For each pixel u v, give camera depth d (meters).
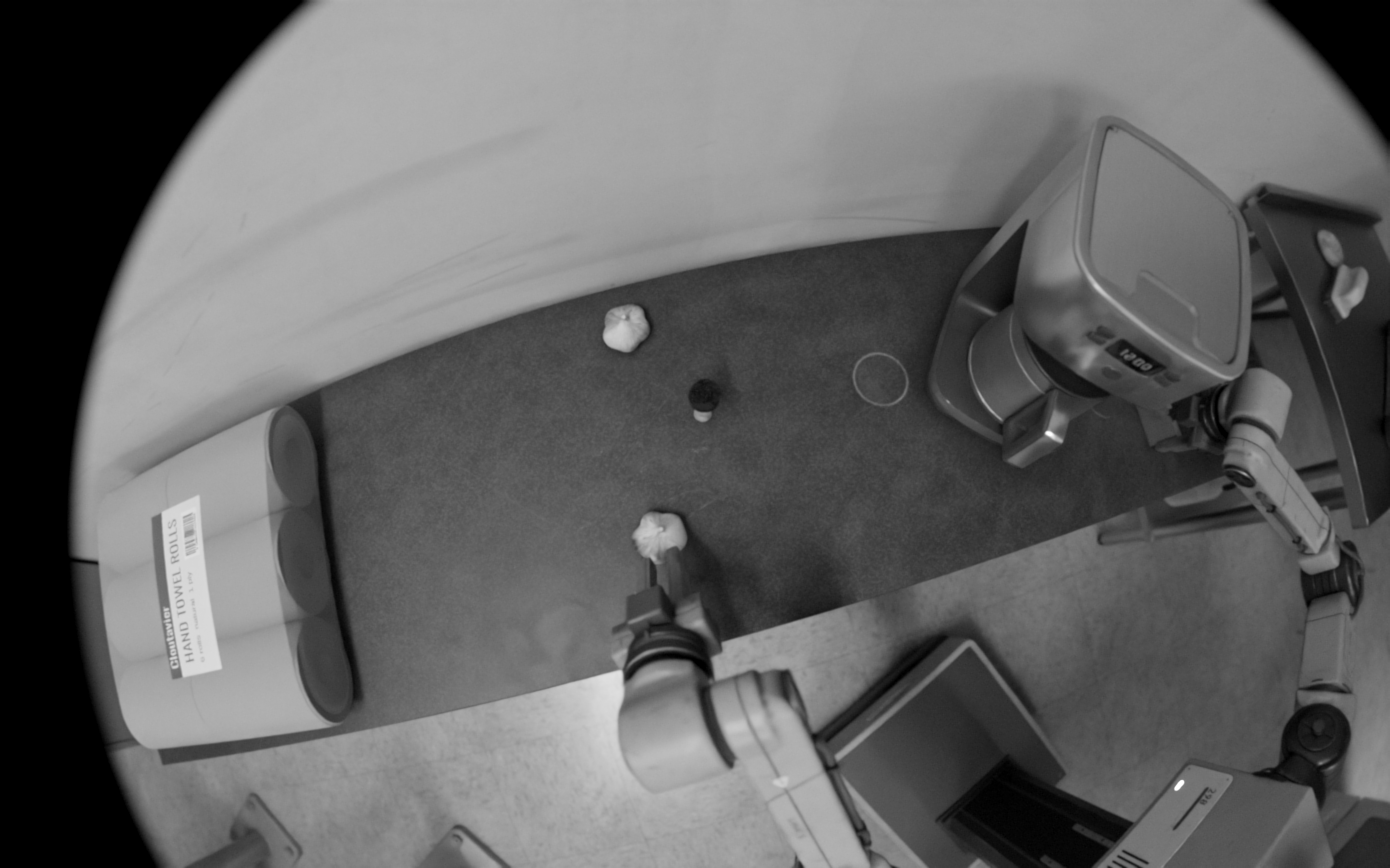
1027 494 0.767
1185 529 1.257
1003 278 0.659
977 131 0.572
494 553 0.670
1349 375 0.751
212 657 0.484
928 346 0.769
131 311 0.313
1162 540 1.668
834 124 0.524
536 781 1.365
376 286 0.530
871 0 0.354
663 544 0.667
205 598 0.489
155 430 0.515
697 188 0.582
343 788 1.274
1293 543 0.577
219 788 1.186
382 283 0.530
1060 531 0.769
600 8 0.305
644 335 0.699
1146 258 0.422
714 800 1.421
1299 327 0.774
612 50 0.353
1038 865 0.896
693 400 0.641
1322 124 0.513
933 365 0.727
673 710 0.405
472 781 1.339
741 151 0.537
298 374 0.612
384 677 0.634
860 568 0.727
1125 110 0.538
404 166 0.385
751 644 1.473
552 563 0.679
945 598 1.550
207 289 0.372
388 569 0.648
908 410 0.755
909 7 0.366
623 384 0.711
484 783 1.344
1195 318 0.428
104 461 0.481
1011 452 0.622
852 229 0.760
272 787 1.229
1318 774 0.447
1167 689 1.625
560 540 0.683
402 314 0.606
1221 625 1.678
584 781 1.382
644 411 0.711
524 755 1.368
